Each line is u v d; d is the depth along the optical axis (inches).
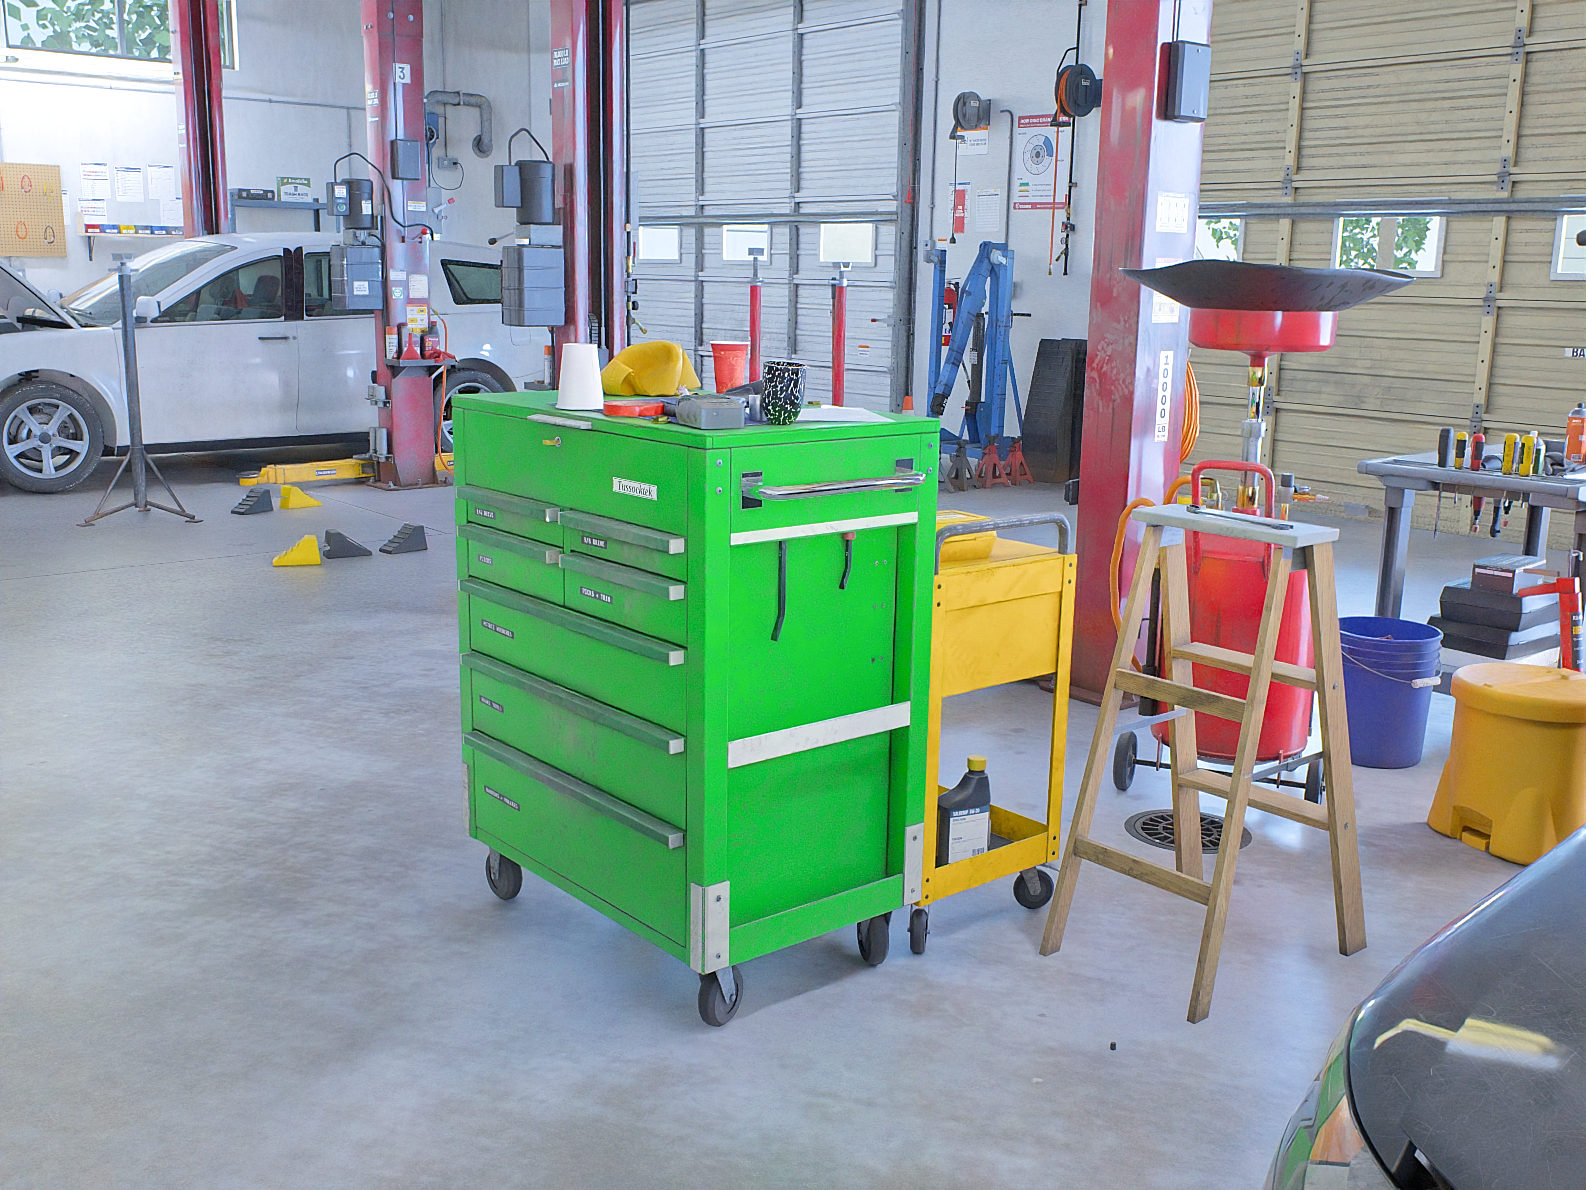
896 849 113.68
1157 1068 102.48
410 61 339.51
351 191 336.36
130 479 361.88
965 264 418.94
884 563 108.99
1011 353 410.26
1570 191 295.61
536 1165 90.07
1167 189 179.50
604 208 279.91
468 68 558.99
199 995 109.94
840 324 333.66
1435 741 176.42
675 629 99.68
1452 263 315.09
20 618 222.20
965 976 115.33
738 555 100.33
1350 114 327.86
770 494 95.84
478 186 569.77
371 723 175.27
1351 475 338.34
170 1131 92.77
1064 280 393.48
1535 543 200.68
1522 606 170.02
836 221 452.42
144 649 206.12
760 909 107.25
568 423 104.89
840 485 98.88
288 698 184.55
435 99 547.55
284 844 138.60
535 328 408.28
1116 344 182.93
